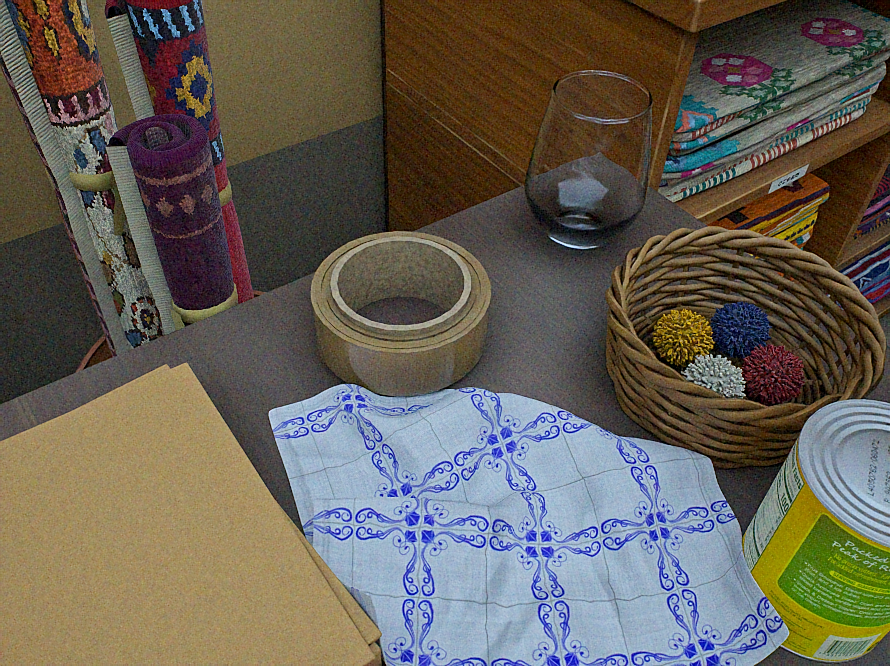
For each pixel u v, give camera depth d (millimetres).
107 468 400
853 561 325
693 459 446
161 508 385
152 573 362
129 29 665
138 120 673
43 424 418
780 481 358
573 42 787
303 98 1068
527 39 840
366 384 477
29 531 374
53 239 975
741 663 372
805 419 413
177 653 337
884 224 1335
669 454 445
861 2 1053
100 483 394
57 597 352
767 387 465
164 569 364
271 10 966
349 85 1100
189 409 428
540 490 440
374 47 1087
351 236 1276
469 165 1027
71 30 614
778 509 356
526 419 448
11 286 979
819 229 1244
